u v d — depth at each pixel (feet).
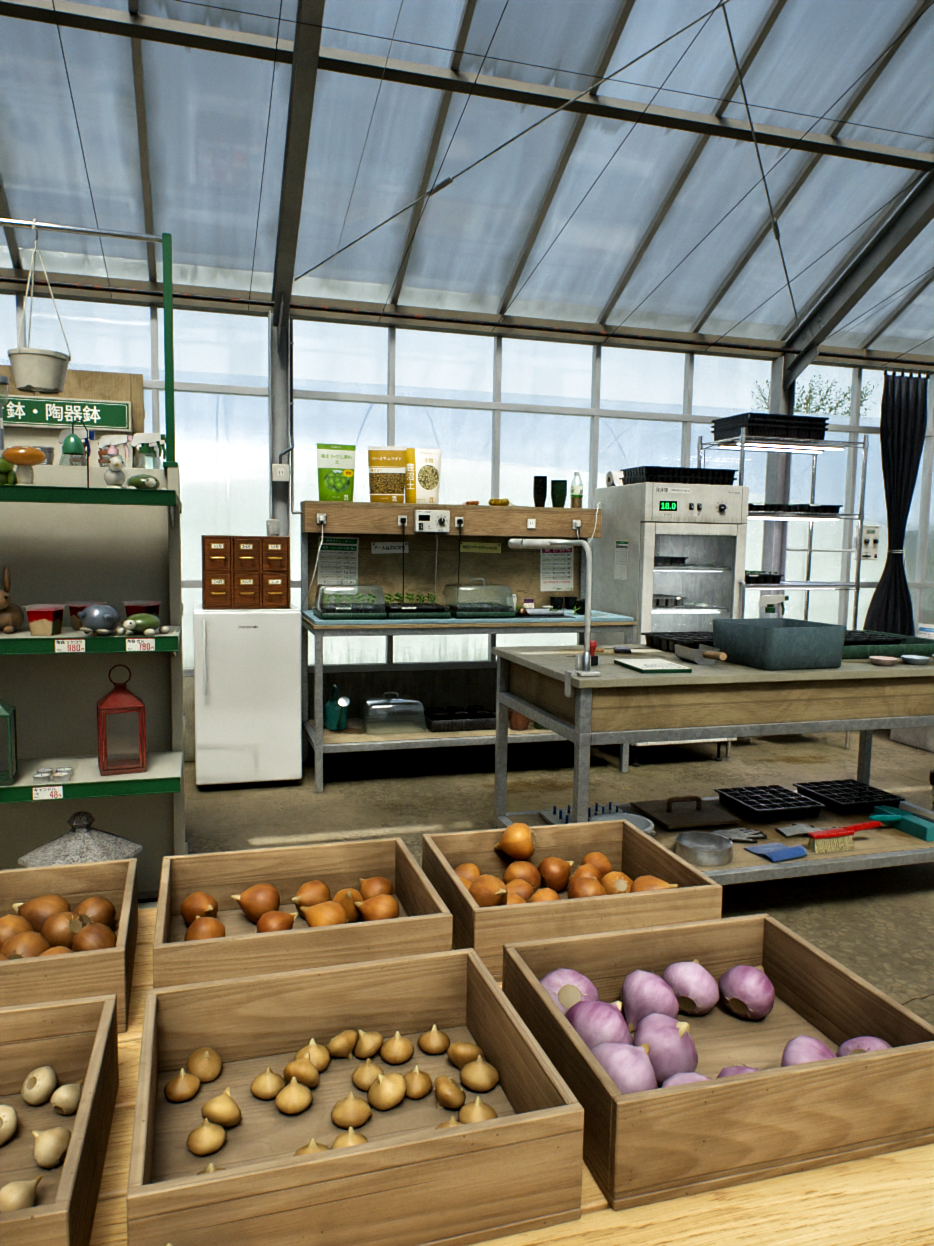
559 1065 2.145
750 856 9.055
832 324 16.111
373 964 2.421
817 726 8.701
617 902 2.910
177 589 8.084
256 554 13.342
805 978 2.580
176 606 8.097
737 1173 1.940
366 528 14.517
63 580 8.060
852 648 9.587
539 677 9.200
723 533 14.977
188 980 2.531
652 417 16.911
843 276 15.665
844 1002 2.421
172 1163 1.948
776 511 16.149
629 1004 2.491
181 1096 2.143
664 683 8.086
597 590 16.292
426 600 15.591
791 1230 1.820
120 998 2.490
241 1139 2.030
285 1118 2.106
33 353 7.482
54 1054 2.193
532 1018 2.324
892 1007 2.250
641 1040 2.262
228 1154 1.980
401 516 14.637
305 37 10.182
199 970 2.537
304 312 14.710
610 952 2.629
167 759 7.926
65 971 2.437
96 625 7.065
